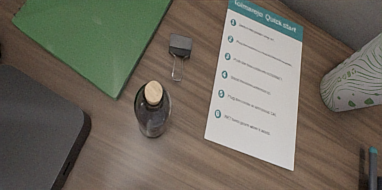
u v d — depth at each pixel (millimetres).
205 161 268
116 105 260
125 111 261
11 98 212
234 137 281
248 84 303
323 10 359
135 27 275
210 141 275
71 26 258
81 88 256
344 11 344
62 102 221
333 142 315
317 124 316
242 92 298
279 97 309
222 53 305
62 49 249
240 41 316
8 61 245
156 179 251
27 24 247
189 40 281
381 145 332
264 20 335
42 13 254
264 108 300
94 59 255
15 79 216
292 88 318
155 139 261
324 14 363
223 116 284
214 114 282
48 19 254
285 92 314
